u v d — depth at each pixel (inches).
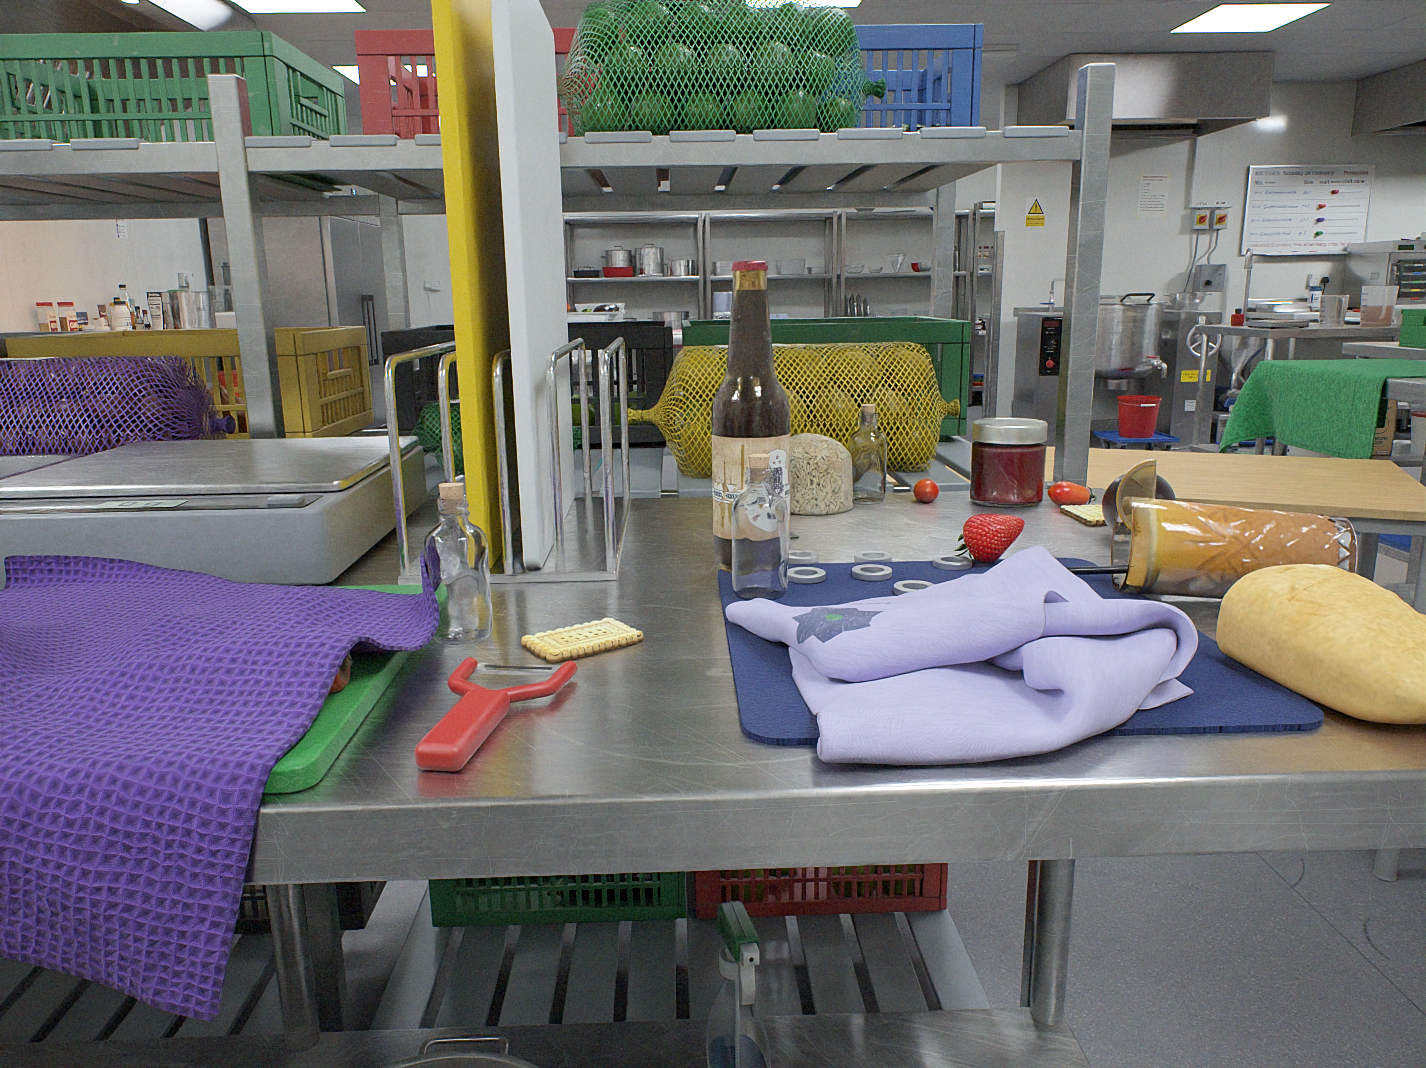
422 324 394.40
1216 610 27.56
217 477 33.22
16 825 17.64
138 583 29.55
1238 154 287.21
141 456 37.97
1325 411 99.00
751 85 46.16
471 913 63.73
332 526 30.85
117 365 46.88
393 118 53.32
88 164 41.98
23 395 47.94
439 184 56.86
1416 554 123.47
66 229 212.39
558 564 31.45
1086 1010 64.19
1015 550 34.16
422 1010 57.04
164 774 17.94
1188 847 18.56
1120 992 65.77
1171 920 73.11
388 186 57.45
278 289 276.26
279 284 275.97
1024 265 292.36
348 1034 47.93
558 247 38.38
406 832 18.02
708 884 63.78
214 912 17.87
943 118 54.04
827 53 46.30
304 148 42.09
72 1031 55.87
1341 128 286.46
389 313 66.71
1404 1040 61.20
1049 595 21.59
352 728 20.54
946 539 35.81
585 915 63.99
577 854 18.22
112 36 51.79
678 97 46.15
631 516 40.35
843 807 18.17
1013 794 18.21
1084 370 44.96
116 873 17.67
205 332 66.21
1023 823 18.35
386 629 25.20
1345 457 96.14
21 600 28.21
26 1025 56.40
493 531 32.22
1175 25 219.92
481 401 30.72
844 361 48.74
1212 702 21.15
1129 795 18.28
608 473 30.85
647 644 25.67
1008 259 291.85
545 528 32.62
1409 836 18.65
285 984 46.08
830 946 61.98
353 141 42.02
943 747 18.61
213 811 17.74
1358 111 283.29
